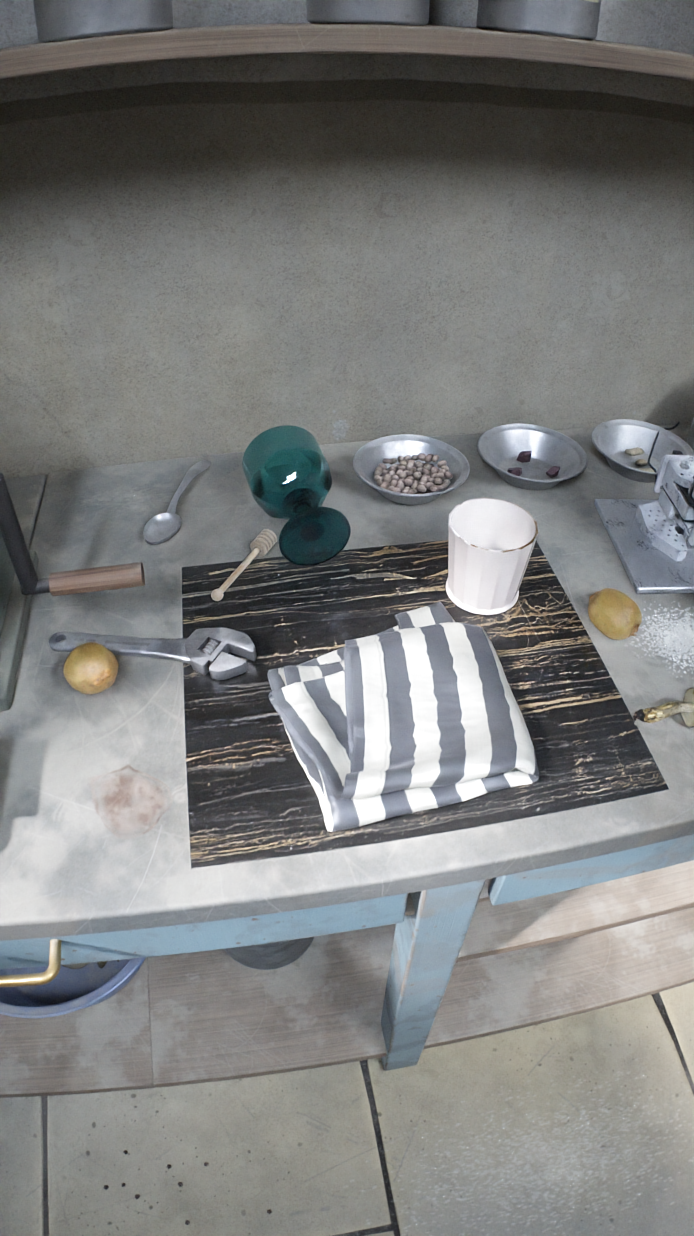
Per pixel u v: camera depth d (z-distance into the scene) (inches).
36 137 25.83
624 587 30.78
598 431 37.88
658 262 34.31
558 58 19.92
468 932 35.24
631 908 35.96
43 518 33.84
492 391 38.31
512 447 37.85
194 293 31.99
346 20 20.67
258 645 28.02
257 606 29.56
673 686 26.79
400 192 30.30
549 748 24.71
